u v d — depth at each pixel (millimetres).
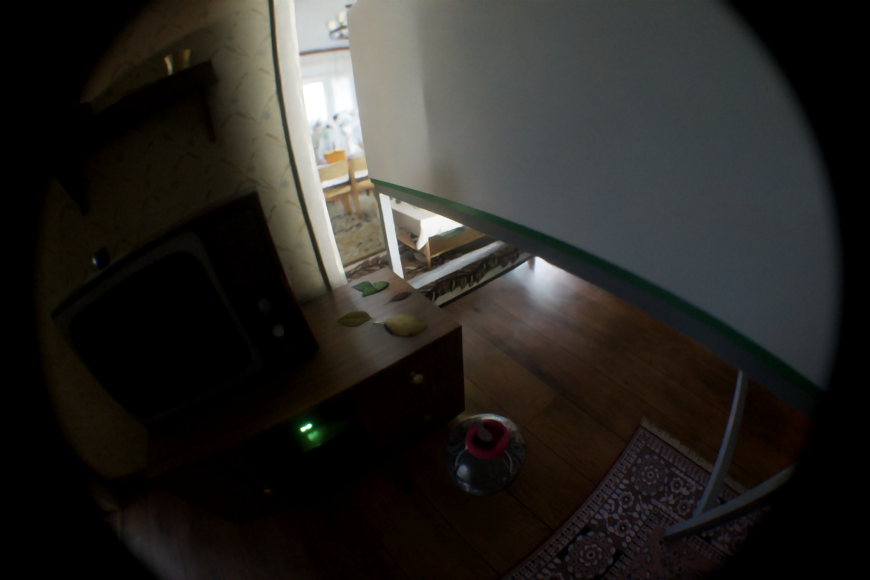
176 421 487
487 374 1329
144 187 468
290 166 760
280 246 851
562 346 1410
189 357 464
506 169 602
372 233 2895
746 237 225
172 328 419
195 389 494
